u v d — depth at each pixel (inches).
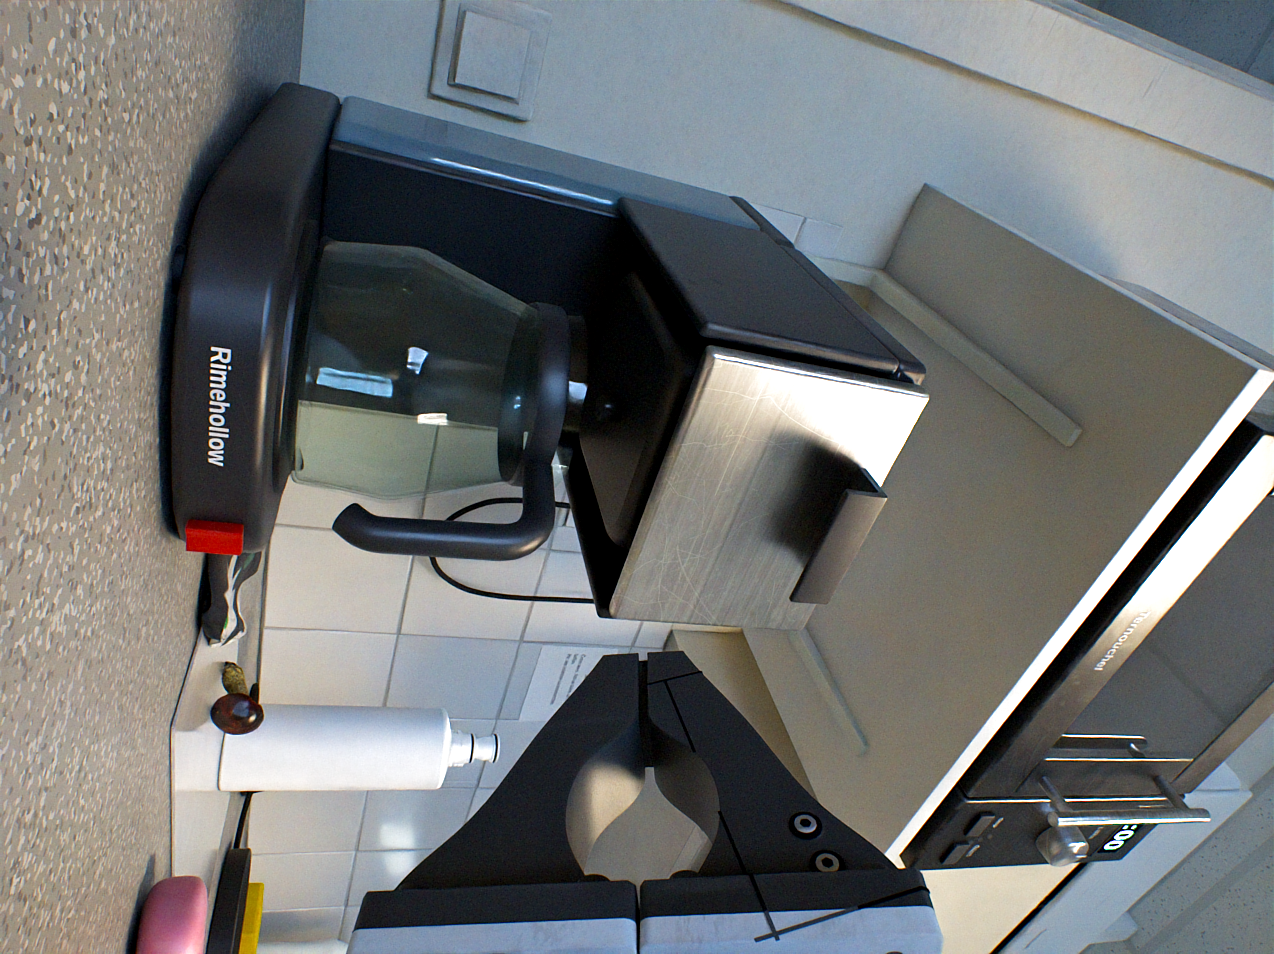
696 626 43.23
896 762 28.83
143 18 9.26
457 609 38.61
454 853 5.53
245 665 32.07
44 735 9.04
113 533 10.77
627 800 6.78
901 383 15.25
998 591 25.38
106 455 10.01
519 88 26.09
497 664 41.34
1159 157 32.93
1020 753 26.27
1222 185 34.34
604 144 28.05
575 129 27.56
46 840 9.60
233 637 23.33
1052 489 23.92
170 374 12.86
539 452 15.94
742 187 29.96
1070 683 24.49
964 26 27.85
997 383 25.93
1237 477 20.57
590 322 20.94
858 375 14.91
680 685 6.87
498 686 42.29
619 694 6.83
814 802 5.66
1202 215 35.00
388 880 50.28
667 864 39.90
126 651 12.32
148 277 10.86
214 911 31.93
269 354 12.31
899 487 30.52
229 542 13.71
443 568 36.99
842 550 15.72
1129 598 22.63
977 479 26.81
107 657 11.27
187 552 16.34
